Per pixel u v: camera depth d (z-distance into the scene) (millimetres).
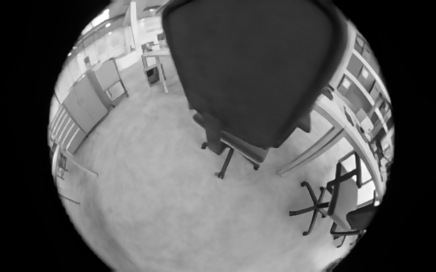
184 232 523
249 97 230
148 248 346
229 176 830
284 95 167
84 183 429
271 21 76
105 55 4538
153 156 888
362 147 161
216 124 302
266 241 478
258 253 411
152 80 1793
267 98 200
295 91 145
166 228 518
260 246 454
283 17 60
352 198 202
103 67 738
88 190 415
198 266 329
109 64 822
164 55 854
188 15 119
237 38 133
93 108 861
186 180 787
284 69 130
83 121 707
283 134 232
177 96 1508
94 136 935
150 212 573
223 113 351
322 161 902
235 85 229
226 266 343
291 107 174
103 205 428
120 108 1370
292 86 143
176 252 393
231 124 369
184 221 581
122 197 577
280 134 241
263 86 185
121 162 791
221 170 778
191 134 1072
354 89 347
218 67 215
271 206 667
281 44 100
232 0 66
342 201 229
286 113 192
